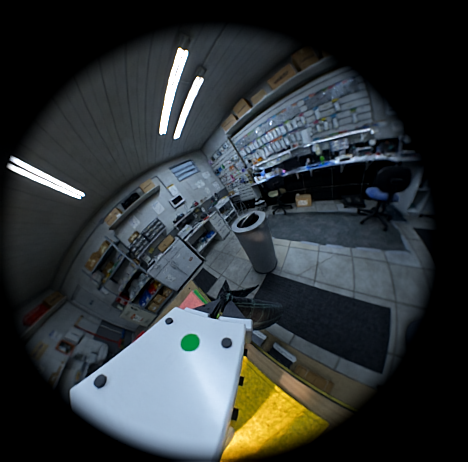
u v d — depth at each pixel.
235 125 0.955
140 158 0.938
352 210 0.548
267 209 2.216
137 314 1.225
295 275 0.812
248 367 0.098
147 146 0.811
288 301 0.674
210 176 2.374
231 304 0.090
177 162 1.738
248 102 0.503
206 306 0.088
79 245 0.695
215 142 1.623
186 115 0.626
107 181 0.727
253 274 1.206
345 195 0.637
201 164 2.132
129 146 0.574
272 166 1.419
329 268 0.558
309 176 1.028
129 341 1.018
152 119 0.429
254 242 0.787
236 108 0.637
